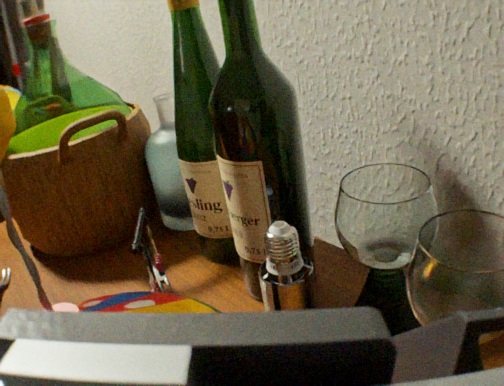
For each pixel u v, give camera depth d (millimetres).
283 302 348
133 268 517
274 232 337
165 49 648
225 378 52
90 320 55
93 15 815
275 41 459
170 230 585
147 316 56
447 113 336
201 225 483
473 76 303
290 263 342
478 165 331
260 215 376
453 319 63
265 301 363
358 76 394
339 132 444
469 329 59
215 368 51
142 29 679
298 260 346
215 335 52
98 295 478
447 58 314
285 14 430
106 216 538
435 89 335
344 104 422
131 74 780
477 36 285
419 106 355
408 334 84
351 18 370
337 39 393
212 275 481
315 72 434
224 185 388
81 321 55
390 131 392
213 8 516
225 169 372
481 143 321
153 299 261
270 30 457
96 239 547
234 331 53
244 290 449
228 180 376
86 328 53
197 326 54
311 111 463
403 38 338
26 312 56
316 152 484
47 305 186
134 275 503
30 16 1215
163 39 640
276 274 347
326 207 509
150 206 591
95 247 558
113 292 479
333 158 467
